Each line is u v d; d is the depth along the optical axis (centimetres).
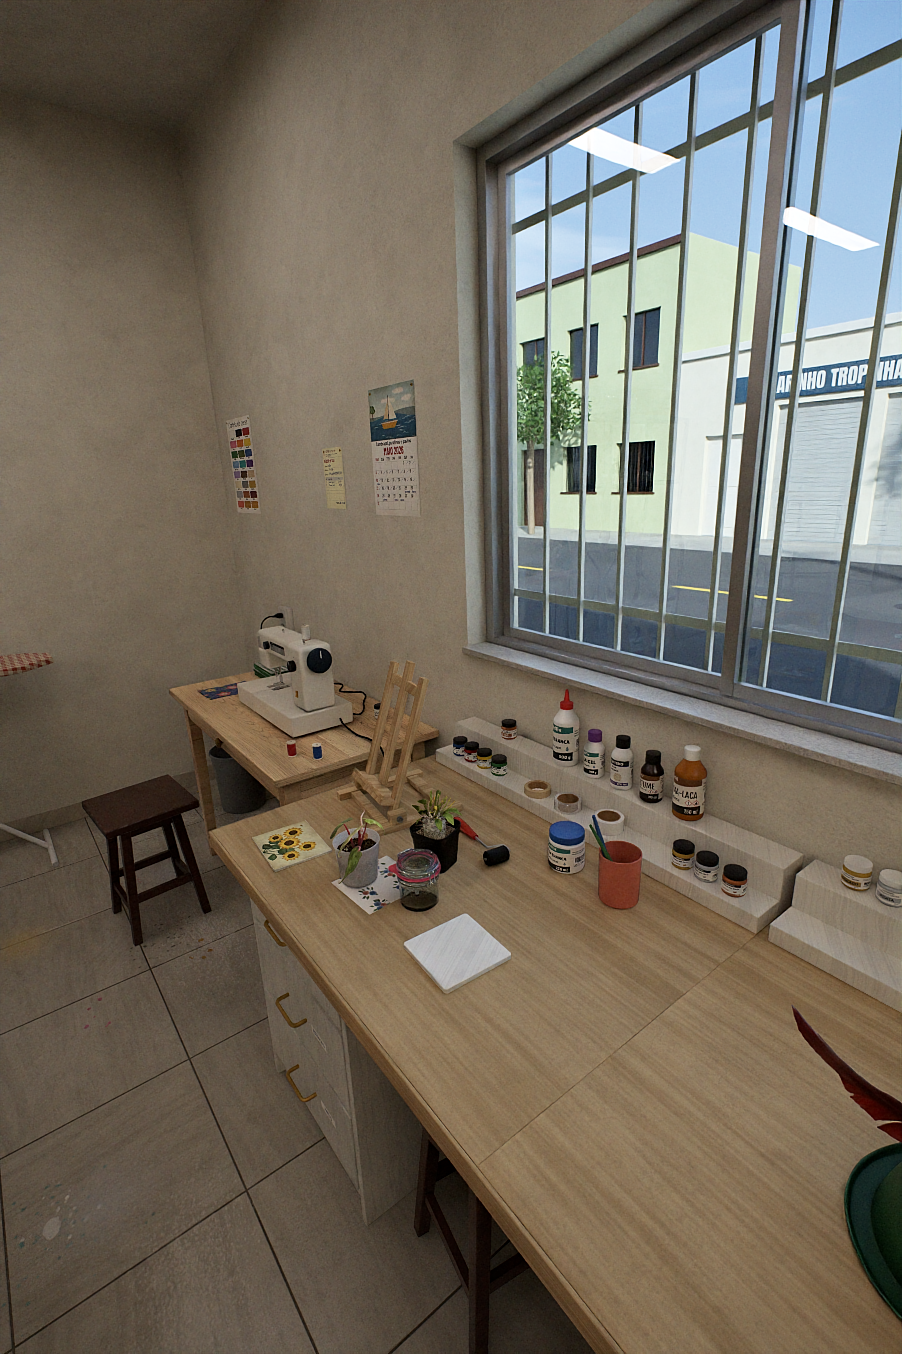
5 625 281.3
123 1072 178.2
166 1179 150.3
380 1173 138.1
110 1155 156.2
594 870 132.3
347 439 219.3
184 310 296.9
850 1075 64.9
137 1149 157.4
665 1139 78.7
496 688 182.6
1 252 254.2
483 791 167.0
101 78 239.4
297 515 263.4
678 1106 82.8
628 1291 64.3
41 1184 150.2
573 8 121.1
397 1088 90.1
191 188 280.0
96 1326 124.4
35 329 265.7
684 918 117.2
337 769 193.7
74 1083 175.4
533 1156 77.3
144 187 277.7
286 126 208.9
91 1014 198.3
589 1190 73.5
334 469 230.3
